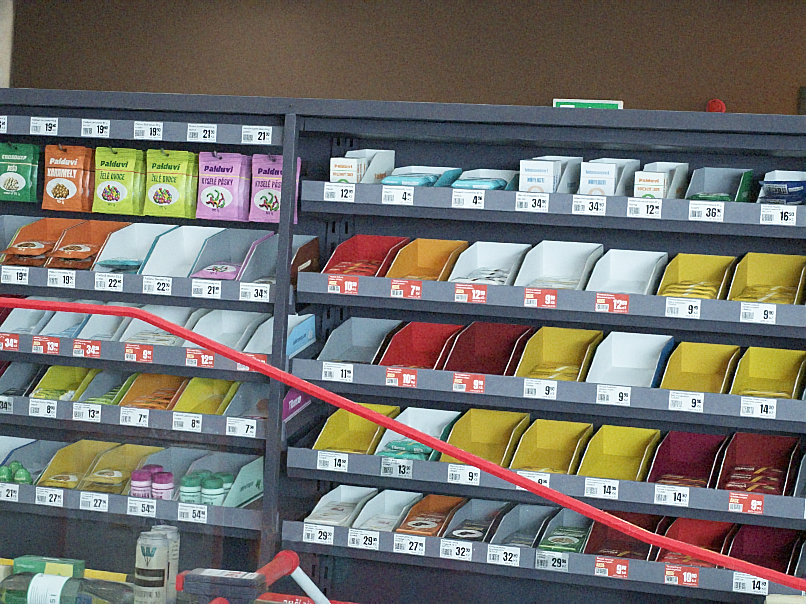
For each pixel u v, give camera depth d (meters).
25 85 10.772
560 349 4.310
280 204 4.180
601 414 4.049
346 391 4.237
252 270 4.397
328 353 4.337
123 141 4.687
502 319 4.377
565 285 4.162
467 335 4.318
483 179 4.157
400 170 4.343
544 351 4.324
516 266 4.212
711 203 3.945
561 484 4.063
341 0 10.145
